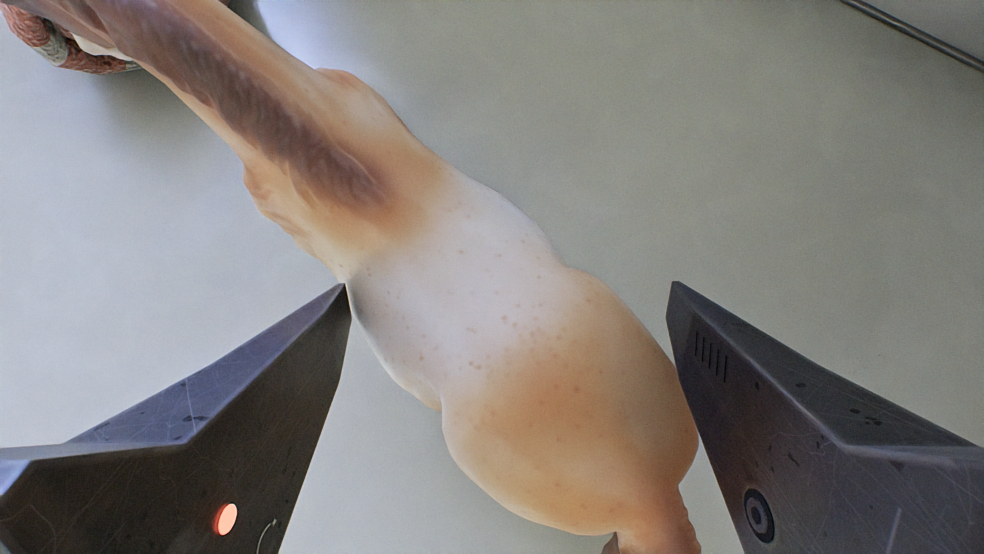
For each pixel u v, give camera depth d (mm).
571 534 223
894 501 64
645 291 238
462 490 224
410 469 225
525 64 253
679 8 259
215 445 80
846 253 243
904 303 241
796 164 249
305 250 146
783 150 250
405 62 251
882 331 238
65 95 245
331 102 113
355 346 232
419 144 126
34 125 242
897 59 258
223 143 243
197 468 77
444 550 221
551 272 115
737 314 238
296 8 254
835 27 259
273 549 99
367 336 129
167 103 245
